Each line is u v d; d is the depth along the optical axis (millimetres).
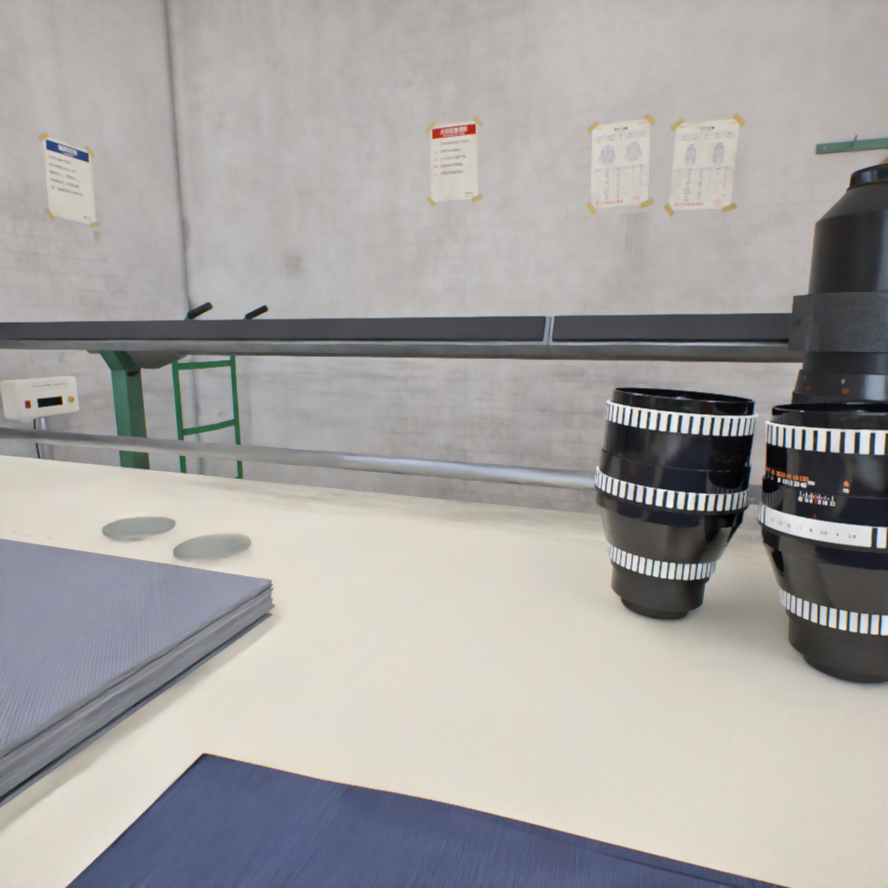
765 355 523
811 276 411
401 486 2899
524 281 2531
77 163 2544
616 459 371
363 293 2798
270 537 548
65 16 2459
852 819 231
